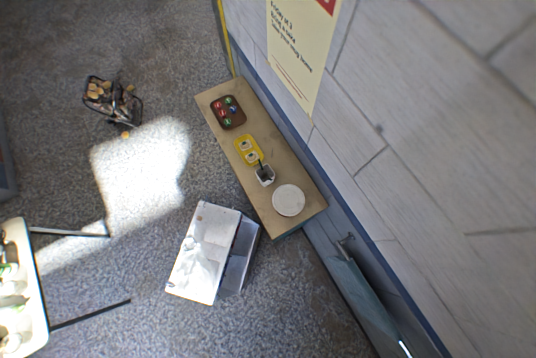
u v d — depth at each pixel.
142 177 2.058
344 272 0.967
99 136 2.191
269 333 1.670
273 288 1.769
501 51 0.245
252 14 0.756
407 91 0.371
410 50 0.334
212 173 2.079
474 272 0.430
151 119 2.260
